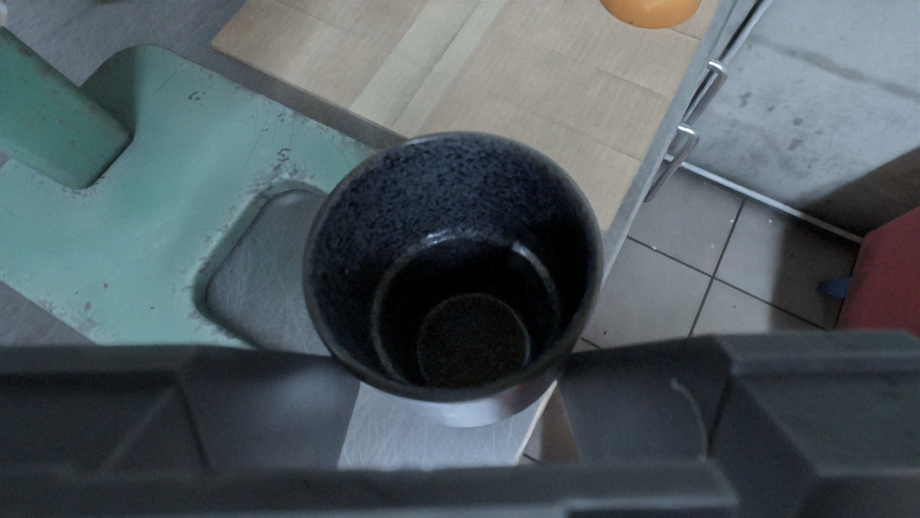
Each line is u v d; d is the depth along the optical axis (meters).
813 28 0.770
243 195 0.262
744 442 0.051
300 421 0.090
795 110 0.917
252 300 0.258
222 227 0.256
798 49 0.812
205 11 0.328
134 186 0.265
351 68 0.304
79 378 0.051
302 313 0.255
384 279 0.168
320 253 0.121
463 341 0.202
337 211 0.127
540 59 0.303
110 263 0.250
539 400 0.238
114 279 0.247
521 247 0.170
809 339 0.056
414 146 0.133
